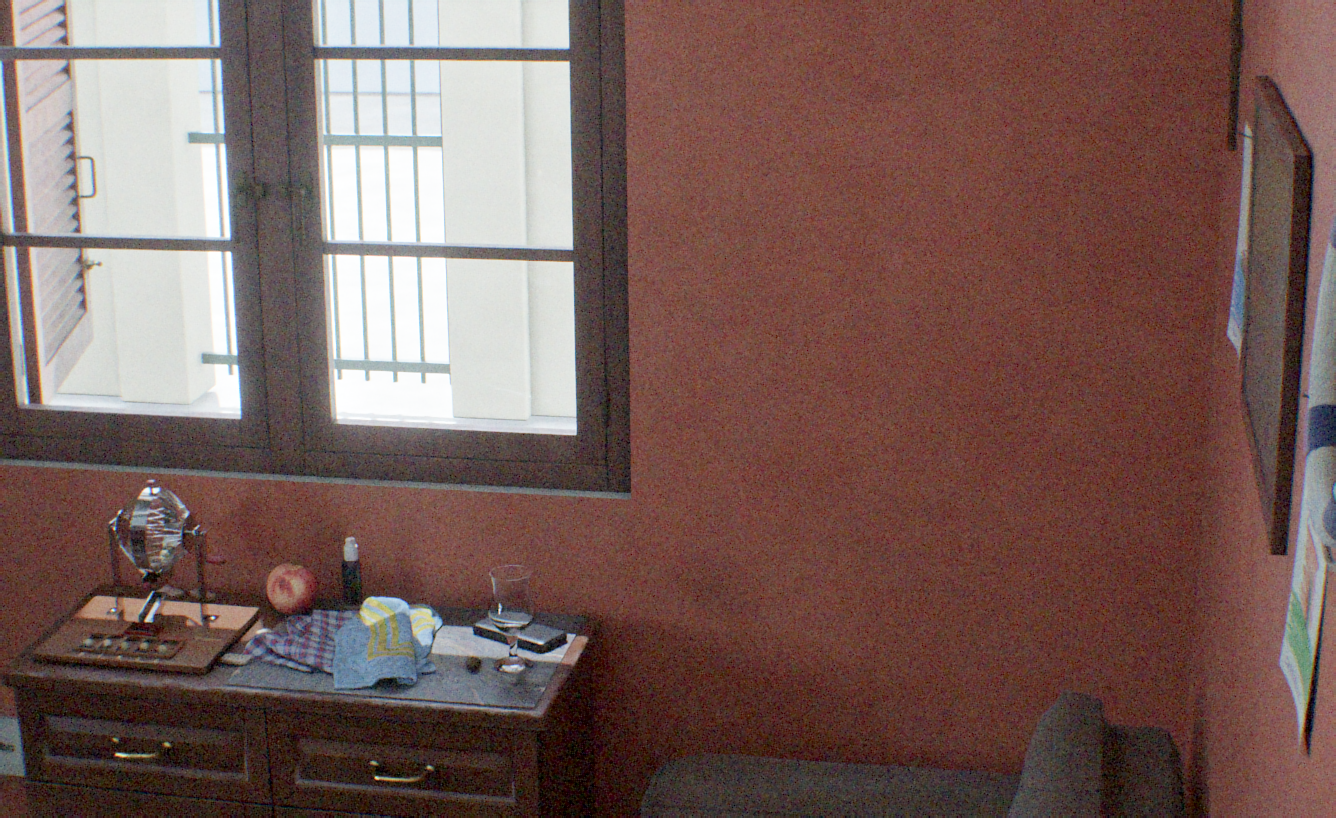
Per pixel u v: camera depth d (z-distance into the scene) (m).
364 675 3.469
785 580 3.676
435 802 3.447
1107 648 3.609
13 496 3.896
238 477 3.807
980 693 3.672
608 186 3.569
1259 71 2.712
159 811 3.546
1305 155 2.060
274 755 3.475
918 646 3.667
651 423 3.639
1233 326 2.953
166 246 3.741
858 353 3.543
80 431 3.867
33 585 3.940
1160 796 3.086
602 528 3.708
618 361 3.651
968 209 3.445
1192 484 3.505
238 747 3.492
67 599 3.935
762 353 3.572
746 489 3.643
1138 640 3.596
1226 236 3.225
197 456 3.839
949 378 3.528
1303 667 1.951
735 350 3.578
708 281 3.554
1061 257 3.440
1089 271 3.438
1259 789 2.300
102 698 3.505
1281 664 2.069
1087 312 3.457
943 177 3.438
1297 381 2.122
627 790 3.840
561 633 3.612
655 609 3.733
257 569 3.847
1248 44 2.899
